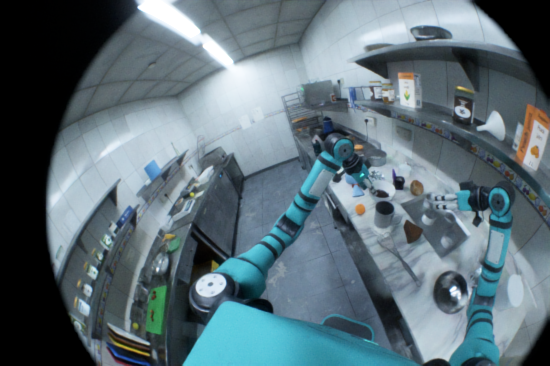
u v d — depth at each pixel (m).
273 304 1.336
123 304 0.390
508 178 0.241
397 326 0.780
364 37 0.622
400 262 0.561
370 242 0.677
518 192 0.192
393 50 0.345
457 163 0.564
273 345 0.093
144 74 0.443
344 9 0.469
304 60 1.999
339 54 1.066
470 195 0.216
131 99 0.597
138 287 0.623
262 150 3.211
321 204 2.245
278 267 1.654
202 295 0.170
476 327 0.095
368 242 0.680
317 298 1.305
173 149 1.752
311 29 1.099
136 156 0.949
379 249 0.638
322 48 1.249
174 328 0.830
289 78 2.281
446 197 0.298
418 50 0.265
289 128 3.033
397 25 0.317
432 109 0.517
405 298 0.446
